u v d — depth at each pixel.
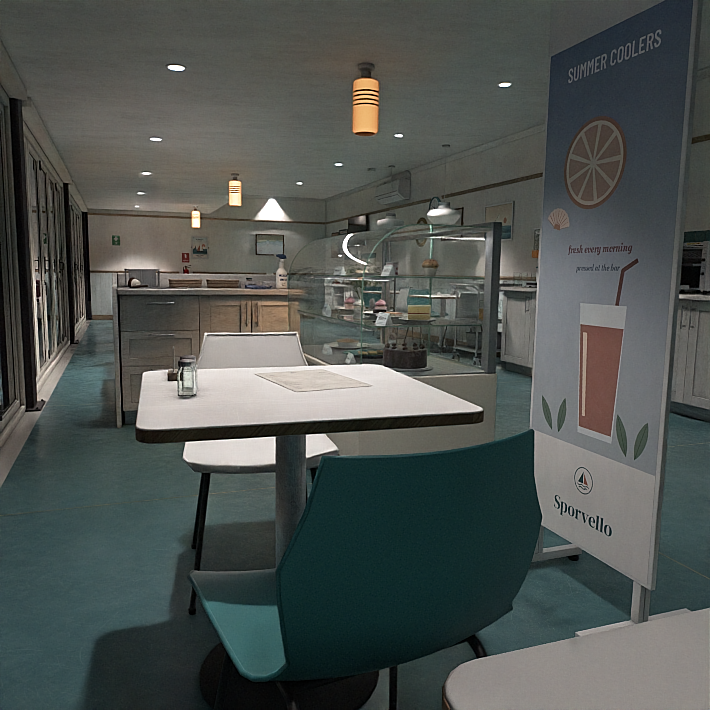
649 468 1.725
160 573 2.160
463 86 5.625
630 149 1.752
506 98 5.987
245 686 1.547
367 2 2.891
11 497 2.858
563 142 2.013
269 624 1.022
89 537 2.442
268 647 0.953
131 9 3.004
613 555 1.863
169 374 1.618
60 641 1.757
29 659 1.674
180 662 1.670
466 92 5.808
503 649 1.748
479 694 0.427
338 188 12.515
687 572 2.220
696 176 5.200
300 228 14.288
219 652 1.697
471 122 6.949
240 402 1.370
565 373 2.039
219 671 1.612
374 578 0.807
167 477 3.164
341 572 0.789
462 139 7.827
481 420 1.326
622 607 1.979
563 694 0.428
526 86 5.599
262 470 1.888
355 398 1.431
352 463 0.756
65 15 3.086
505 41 4.529
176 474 3.212
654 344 1.695
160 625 1.843
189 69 3.887
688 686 0.438
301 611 0.789
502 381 6.164
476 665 0.458
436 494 0.808
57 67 3.883
